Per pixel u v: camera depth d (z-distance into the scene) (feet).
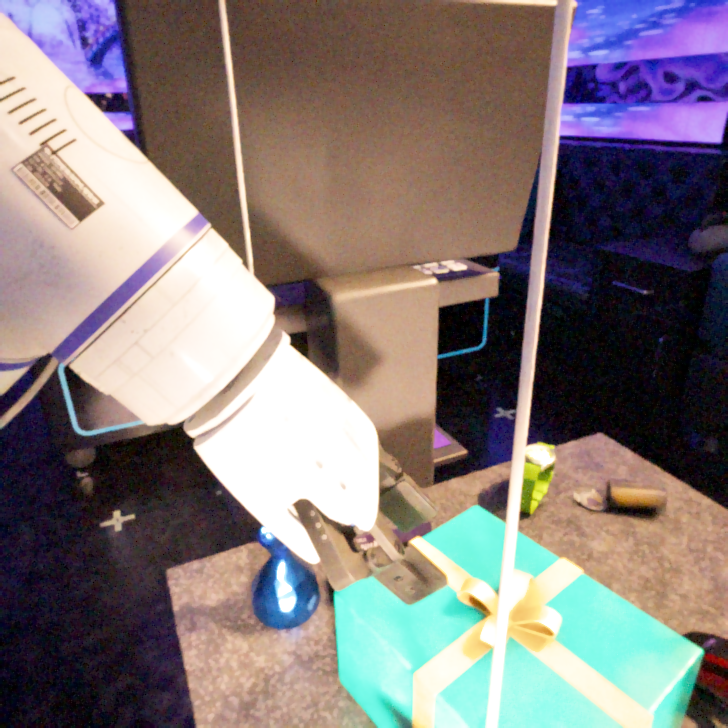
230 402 0.926
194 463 6.823
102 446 7.214
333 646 1.657
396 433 2.490
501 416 7.677
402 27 1.890
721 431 6.754
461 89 2.107
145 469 6.732
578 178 10.681
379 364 2.319
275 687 1.544
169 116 1.752
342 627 1.436
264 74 1.796
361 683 1.438
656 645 1.256
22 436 7.480
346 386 2.290
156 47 1.635
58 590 5.062
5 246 0.756
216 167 1.900
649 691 1.160
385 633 1.301
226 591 1.854
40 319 0.812
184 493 6.296
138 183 0.832
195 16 1.632
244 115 1.842
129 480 6.540
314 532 0.957
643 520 2.120
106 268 0.788
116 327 0.814
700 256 7.084
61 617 4.791
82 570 5.276
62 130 0.771
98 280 0.788
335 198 2.149
